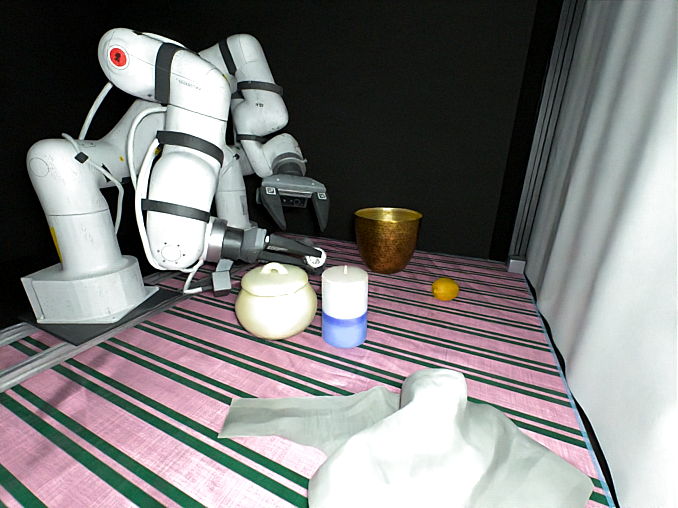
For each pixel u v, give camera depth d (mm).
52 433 314
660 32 315
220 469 280
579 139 504
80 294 457
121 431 317
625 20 398
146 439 308
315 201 634
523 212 734
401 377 397
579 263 425
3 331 459
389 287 663
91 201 452
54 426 322
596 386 329
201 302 590
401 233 655
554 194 616
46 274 469
